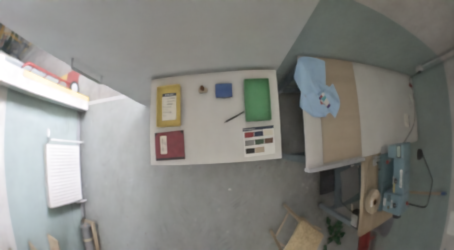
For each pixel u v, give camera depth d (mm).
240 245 1708
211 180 1773
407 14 402
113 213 1740
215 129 1064
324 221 1711
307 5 535
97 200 1752
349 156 983
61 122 1450
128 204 1752
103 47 653
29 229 665
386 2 423
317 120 1012
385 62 945
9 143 555
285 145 1795
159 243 1713
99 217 1732
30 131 898
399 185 731
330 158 985
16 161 646
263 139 1054
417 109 997
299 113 1823
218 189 1765
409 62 811
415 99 1021
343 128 1000
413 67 861
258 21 654
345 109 1011
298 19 622
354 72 1040
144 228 1728
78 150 1672
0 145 412
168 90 1085
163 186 1770
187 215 1742
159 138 1049
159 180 1776
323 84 1024
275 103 1074
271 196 1752
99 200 1753
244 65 1065
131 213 1743
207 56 926
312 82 1004
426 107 843
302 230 1237
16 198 567
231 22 658
